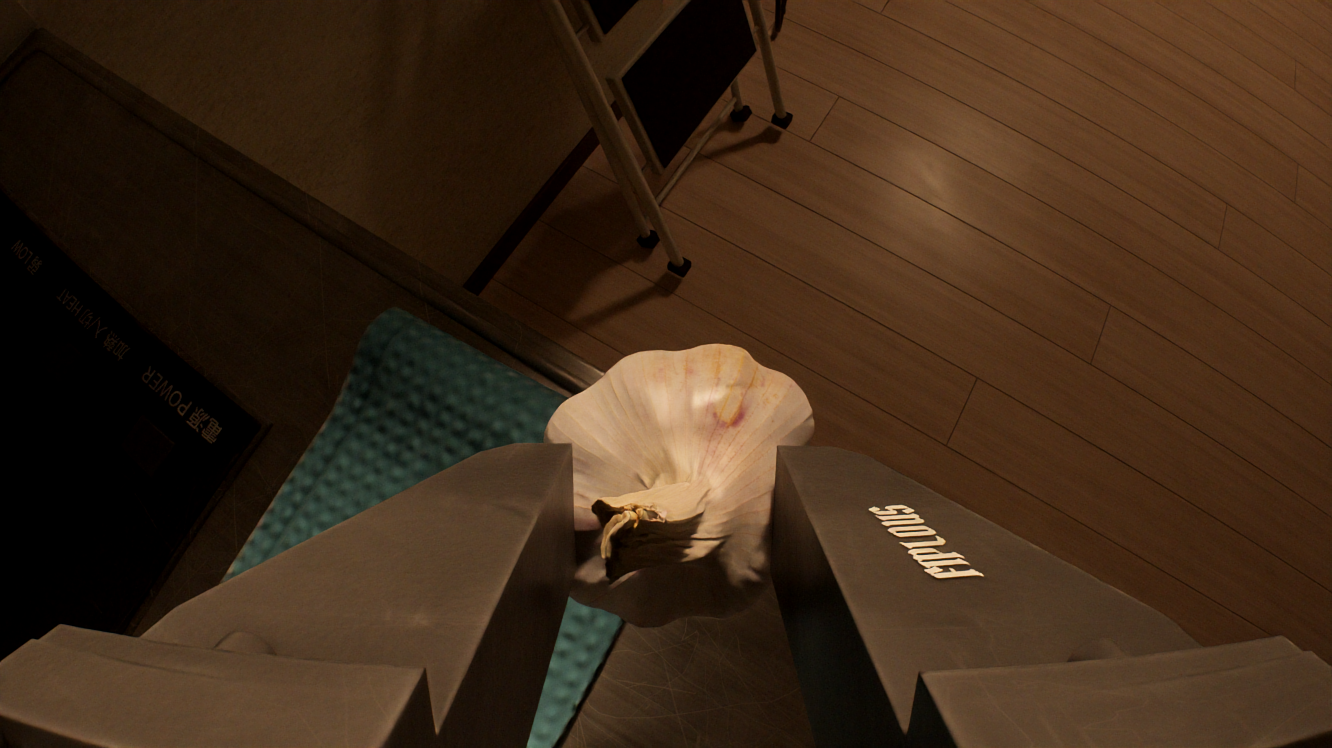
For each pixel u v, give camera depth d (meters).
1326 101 1.493
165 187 0.311
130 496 0.254
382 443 0.262
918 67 1.432
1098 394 1.181
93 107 0.330
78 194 0.309
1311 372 1.209
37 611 0.233
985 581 0.071
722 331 1.205
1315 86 1.510
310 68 0.627
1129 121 1.410
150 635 0.055
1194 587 1.061
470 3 0.788
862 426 1.152
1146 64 1.479
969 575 0.072
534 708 0.082
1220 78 1.483
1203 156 1.388
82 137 0.323
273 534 0.248
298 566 0.071
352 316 0.289
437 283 0.295
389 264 0.294
